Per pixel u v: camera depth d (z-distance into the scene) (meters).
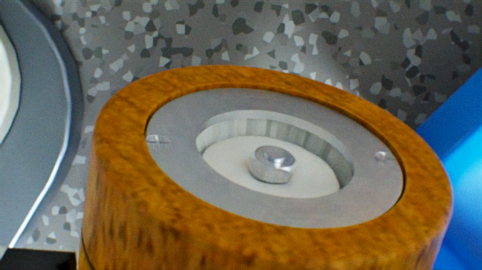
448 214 0.112
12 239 0.208
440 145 0.152
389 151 0.123
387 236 0.104
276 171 0.116
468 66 0.191
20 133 0.207
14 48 0.206
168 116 0.120
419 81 0.193
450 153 0.152
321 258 0.098
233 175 0.117
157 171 0.107
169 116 0.120
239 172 0.118
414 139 0.127
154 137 0.115
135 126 0.115
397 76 0.195
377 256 0.101
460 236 0.187
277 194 0.115
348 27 0.196
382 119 0.130
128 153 0.109
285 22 0.200
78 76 0.210
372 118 0.130
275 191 0.116
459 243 0.186
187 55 0.205
